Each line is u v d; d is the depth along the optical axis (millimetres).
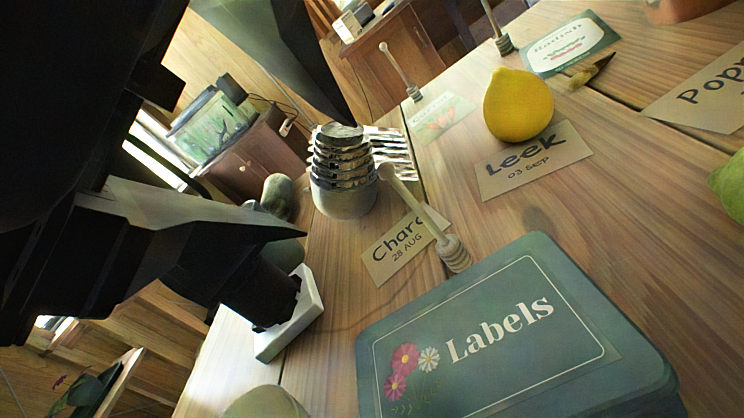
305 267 399
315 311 336
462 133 405
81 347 1430
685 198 196
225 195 2503
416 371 171
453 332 173
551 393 129
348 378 262
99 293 85
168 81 92
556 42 403
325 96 137
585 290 146
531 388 134
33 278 82
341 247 404
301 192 633
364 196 385
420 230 325
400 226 352
